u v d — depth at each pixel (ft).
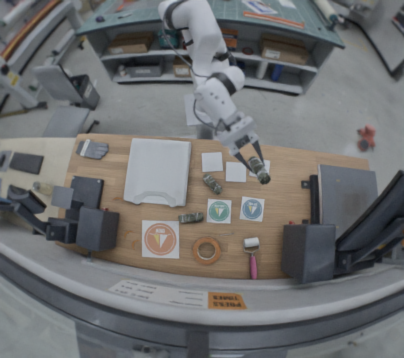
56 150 3.119
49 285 1.165
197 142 2.939
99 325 1.063
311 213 2.587
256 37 4.997
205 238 2.451
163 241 2.502
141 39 4.704
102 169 2.803
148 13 3.708
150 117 6.068
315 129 6.008
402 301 1.025
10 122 6.254
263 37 4.605
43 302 1.065
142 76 6.095
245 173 2.778
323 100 6.420
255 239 2.418
